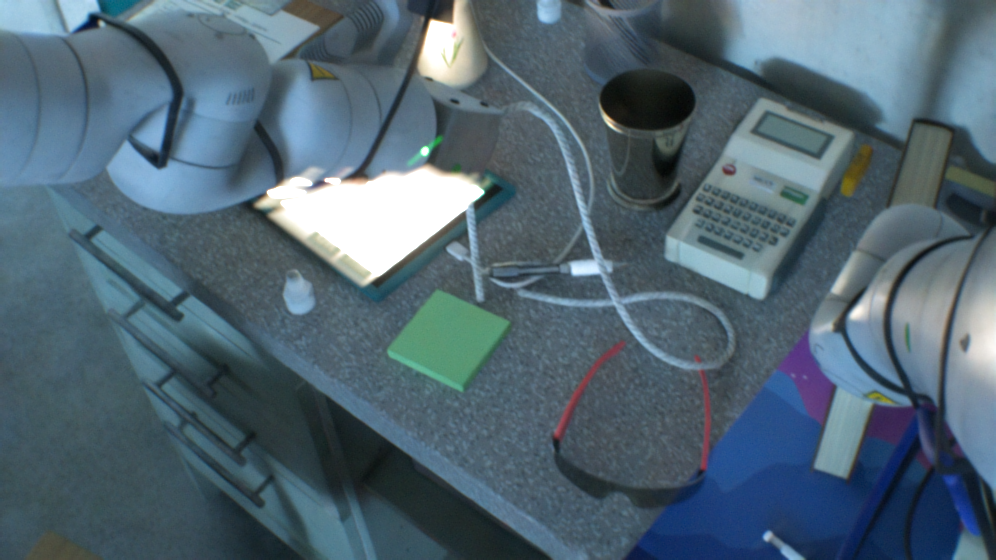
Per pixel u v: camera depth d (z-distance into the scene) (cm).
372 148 65.3
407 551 152.5
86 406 205.3
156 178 56.3
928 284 39.5
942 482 84.7
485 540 126.7
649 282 100.0
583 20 125.7
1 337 217.5
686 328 96.4
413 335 96.3
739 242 97.6
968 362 29.9
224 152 57.2
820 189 100.7
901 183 73.9
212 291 102.3
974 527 37.3
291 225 105.6
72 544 97.9
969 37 98.5
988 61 98.7
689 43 123.0
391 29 70.1
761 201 100.5
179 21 55.4
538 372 94.2
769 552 82.0
